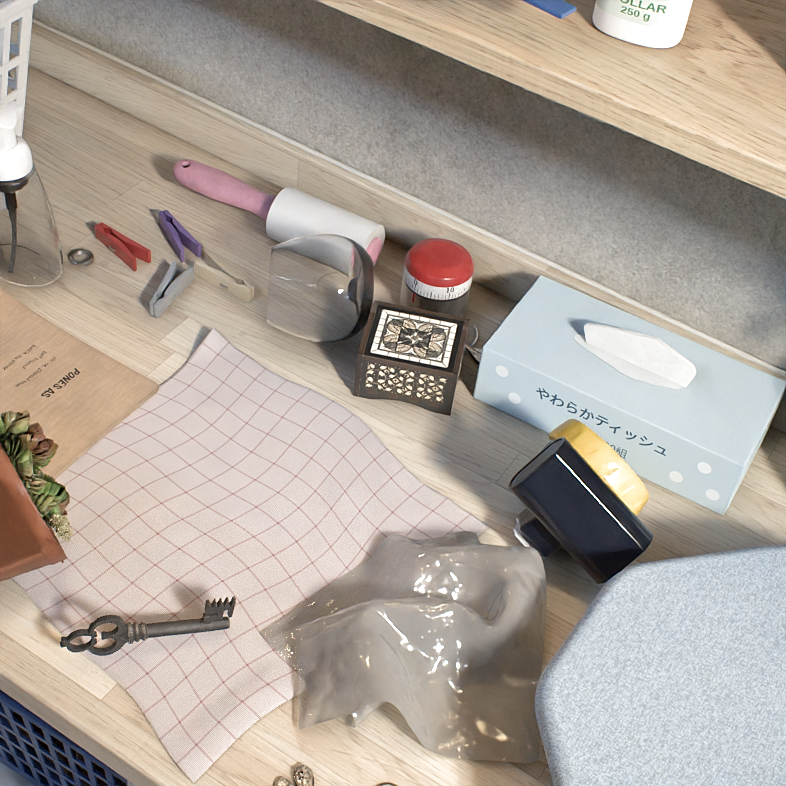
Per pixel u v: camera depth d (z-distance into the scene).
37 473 0.879
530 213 1.156
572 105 0.754
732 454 1.010
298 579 0.961
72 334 1.124
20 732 1.185
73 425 1.042
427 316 1.108
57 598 0.930
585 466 0.935
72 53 1.358
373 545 0.990
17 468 0.866
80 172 1.286
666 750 0.793
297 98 1.236
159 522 0.986
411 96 1.157
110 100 1.366
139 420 1.058
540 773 0.869
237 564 0.966
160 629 0.896
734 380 1.070
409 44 1.125
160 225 1.236
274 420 1.072
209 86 1.294
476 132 1.139
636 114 0.734
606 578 0.944
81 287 1.167
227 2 1.217
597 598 0.875
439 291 1.137
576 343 1.084
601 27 0.784
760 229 1.034
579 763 0.782
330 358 1.132
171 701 0.880
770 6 0.831
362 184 1.231
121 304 1.156
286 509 1.007
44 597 0.929
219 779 0.845
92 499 0.997
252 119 1.286
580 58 0.764
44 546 0.882
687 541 1.023
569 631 0.952
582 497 0.932
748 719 0.814
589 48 0.773
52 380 1.077
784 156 0.710
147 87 1.322
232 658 0.909
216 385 1.095
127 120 1.355
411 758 0.868
